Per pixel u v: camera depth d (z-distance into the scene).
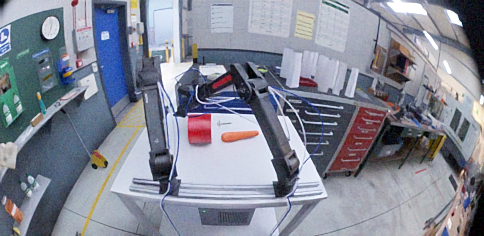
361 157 1.429
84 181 1.408
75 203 1.153
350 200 1.381
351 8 1.030
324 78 0.987
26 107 0.613
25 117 0.613
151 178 0.582
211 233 0.980
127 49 2.363
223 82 0.550
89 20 1.204
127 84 2.791
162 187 0.494
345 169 1.537
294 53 0.935
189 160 0.673
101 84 1.840
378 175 1.626
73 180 1.326
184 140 0.776
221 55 1.493
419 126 1.077
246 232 0.993
